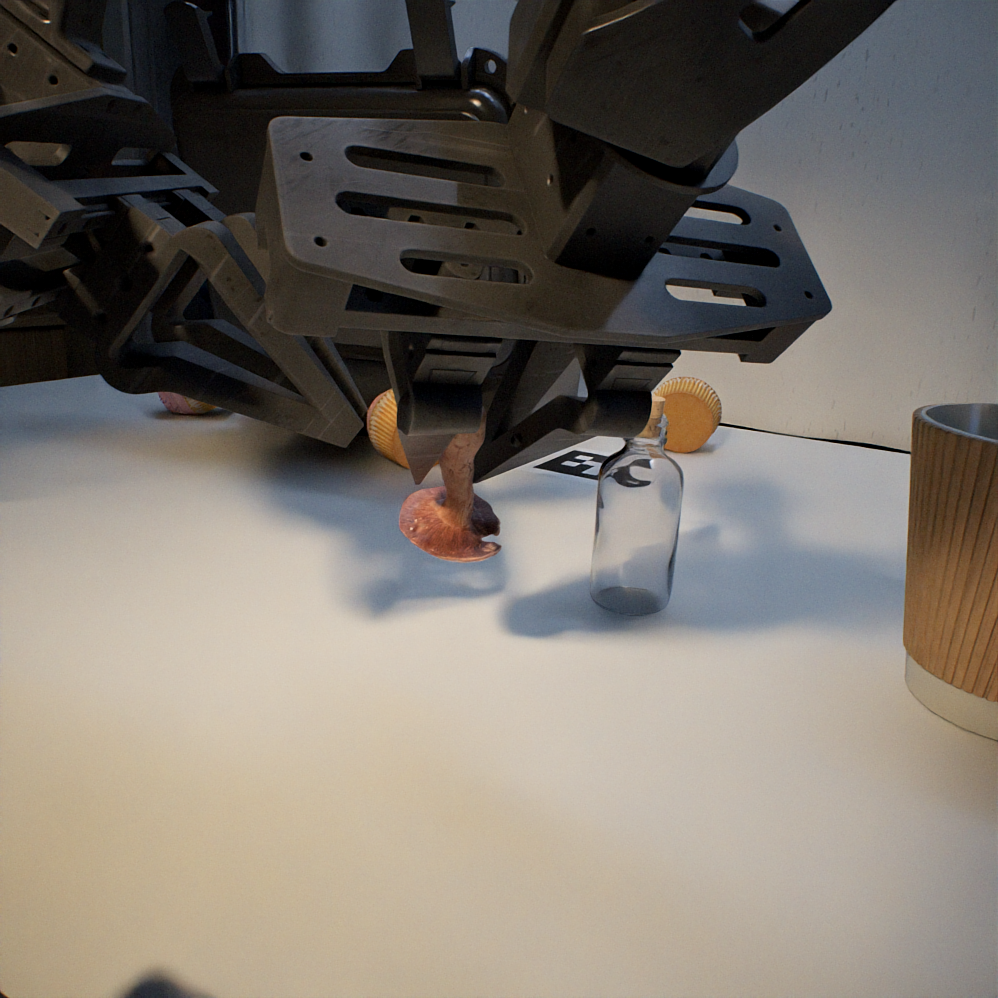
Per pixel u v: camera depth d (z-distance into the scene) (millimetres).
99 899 217
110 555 438
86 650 341
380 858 236
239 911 215
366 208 204
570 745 293
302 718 301
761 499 589
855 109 706
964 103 674
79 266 235
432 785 268
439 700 317
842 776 283
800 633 386
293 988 194
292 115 554
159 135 293
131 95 251
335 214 179
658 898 226
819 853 246
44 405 772
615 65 142
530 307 188
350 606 392
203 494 542
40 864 228
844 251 738
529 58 156
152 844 237
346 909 218
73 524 479
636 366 232
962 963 210
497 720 306
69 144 230
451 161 202
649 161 171
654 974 203
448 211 196
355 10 941
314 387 261
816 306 230
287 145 183
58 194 194
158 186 265
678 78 143
